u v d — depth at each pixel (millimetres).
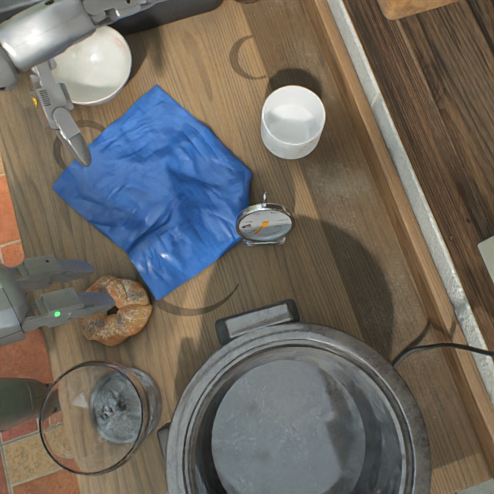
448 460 664
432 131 582
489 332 596
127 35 795
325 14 751
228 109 769
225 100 773
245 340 538
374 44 659
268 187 743
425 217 669
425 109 582
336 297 709
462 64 487
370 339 697
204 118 766
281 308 546
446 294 662
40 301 540
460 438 670
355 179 748
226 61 787
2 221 1646
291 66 787
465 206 562
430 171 616
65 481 1478
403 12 181
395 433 533
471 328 638
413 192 681
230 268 716
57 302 537
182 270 699
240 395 644
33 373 1543
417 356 693
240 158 752
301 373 651
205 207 717
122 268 714
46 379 1539
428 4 181
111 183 729
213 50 791
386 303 708
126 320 670
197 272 708
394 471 538
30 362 1550
